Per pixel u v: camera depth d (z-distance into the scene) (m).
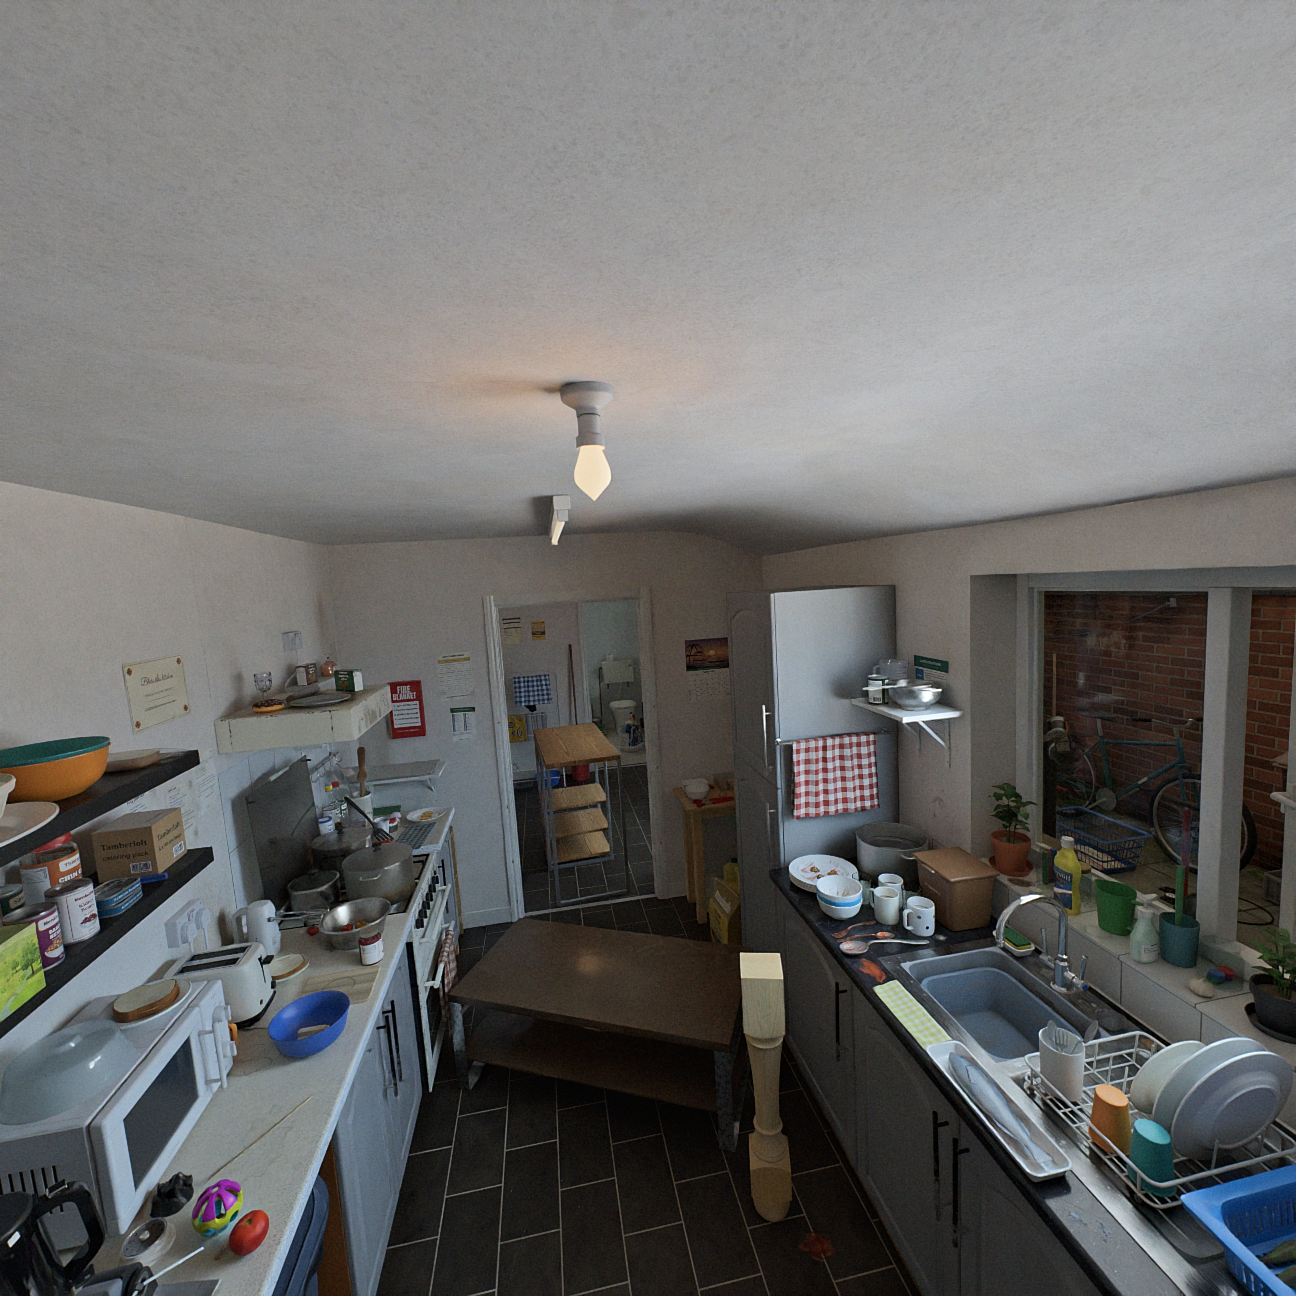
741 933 3.271
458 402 1.035
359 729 2.353
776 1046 1.934
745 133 0.437
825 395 1.141
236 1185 1.219
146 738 1.830
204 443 1.196
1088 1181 1.186
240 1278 1.111
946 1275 1.537
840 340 0.859
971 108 0.427
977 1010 1.868
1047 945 1.775
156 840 1.542
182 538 2.100
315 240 0.535
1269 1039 1.316
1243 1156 1.226
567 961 2.752
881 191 0.515
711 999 2.446
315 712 2.258
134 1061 1.310
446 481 1.800
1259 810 3.969
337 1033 1.662
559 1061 2.538
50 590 1.515
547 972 2.683
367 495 1.952
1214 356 0.930
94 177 0.443
